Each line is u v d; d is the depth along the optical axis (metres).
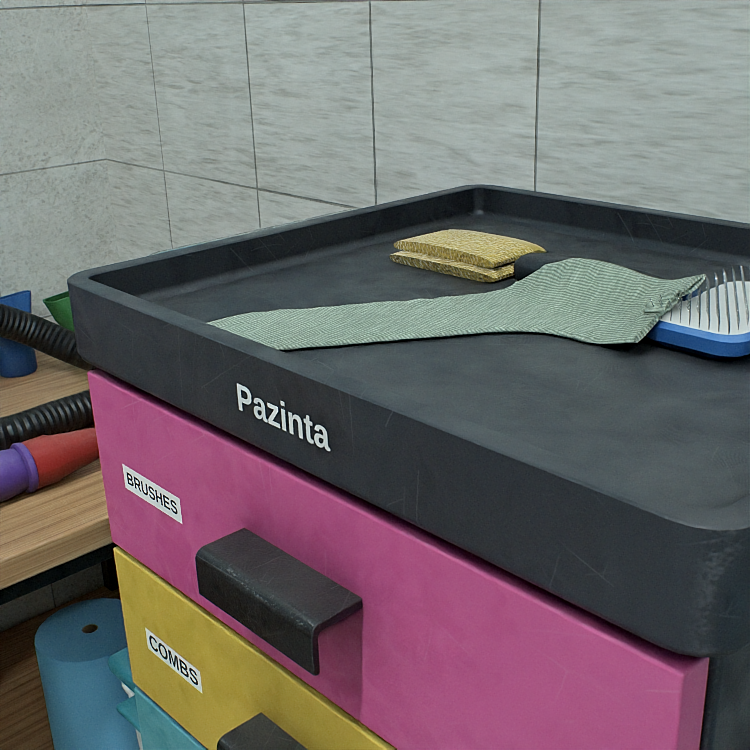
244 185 1.148
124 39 1.253
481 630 0.382
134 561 0.615
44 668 1.074
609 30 0.747
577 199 0.728
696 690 0.325
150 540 0.585
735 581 0.297
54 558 0.892
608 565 0.319
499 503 0.349
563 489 0.325
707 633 0.303
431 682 0.415
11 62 1.252
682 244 0.668
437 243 0.654
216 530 0.520
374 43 0.932
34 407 1.074
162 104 1.230
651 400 0.438
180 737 0.634
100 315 0.543
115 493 0.604
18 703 1.280
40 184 1.317
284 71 1.039
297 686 0.502
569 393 0.449
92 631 1.118
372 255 0.690
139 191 1.330
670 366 0.476
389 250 0.702
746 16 0.668
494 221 0.776
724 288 0.542
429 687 0.417
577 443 0.400
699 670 0.322
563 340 0.515
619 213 0.698
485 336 0.524
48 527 0.905
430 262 0.644
